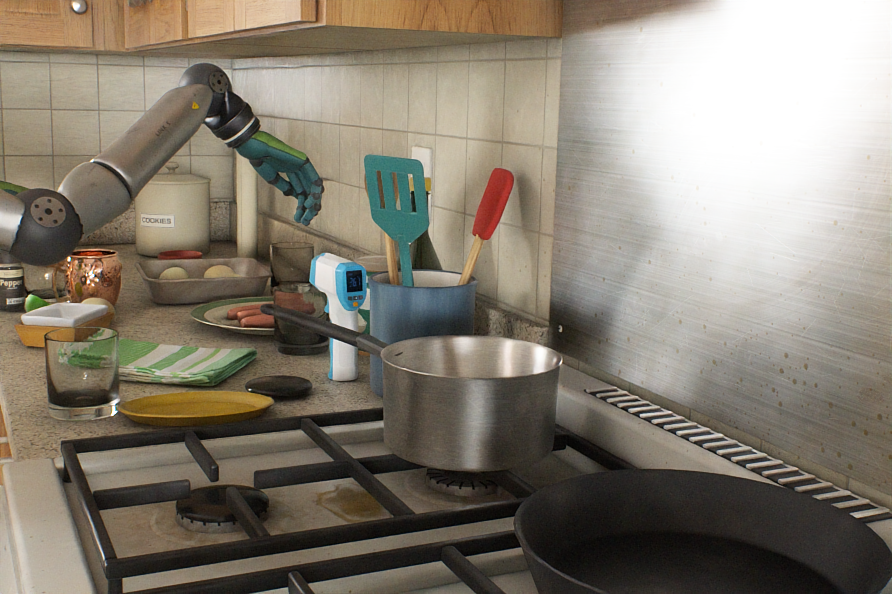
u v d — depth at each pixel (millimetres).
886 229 870
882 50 864
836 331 925
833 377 931
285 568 822
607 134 1222
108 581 829
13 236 1286
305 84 2204
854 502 866
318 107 2138
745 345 1031
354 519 1028
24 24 2219
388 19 1210
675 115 1108
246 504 946
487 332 1499
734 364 1047
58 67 2556
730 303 1047
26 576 860
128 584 882
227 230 2782
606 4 1209
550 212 1352
